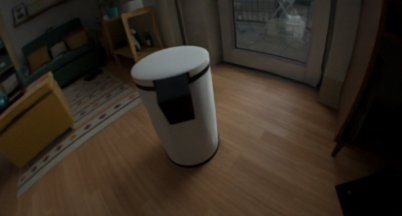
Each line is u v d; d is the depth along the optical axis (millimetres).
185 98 357
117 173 651
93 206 510
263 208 467
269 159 622
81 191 566
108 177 634
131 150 759
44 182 587
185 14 1232
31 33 1465
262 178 561
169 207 516
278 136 708
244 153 668
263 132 743
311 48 833
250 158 643
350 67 538
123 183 607
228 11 1098
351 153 533
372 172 424
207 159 655
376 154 358
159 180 613
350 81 482
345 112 438
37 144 690
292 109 835
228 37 1244
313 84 948
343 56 615
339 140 458
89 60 1883
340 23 542
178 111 438
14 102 570
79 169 673
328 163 536
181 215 488
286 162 593
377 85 294
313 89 942
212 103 553
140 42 1469
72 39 1608
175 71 397
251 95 991
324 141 626
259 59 1163
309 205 430
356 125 407
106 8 2358
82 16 2088
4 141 473
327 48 794
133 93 1222
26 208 425
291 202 459
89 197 544
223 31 1242
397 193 288
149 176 631
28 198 480
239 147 698
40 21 1519
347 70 604
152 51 1363
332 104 780
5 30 1006
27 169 643
